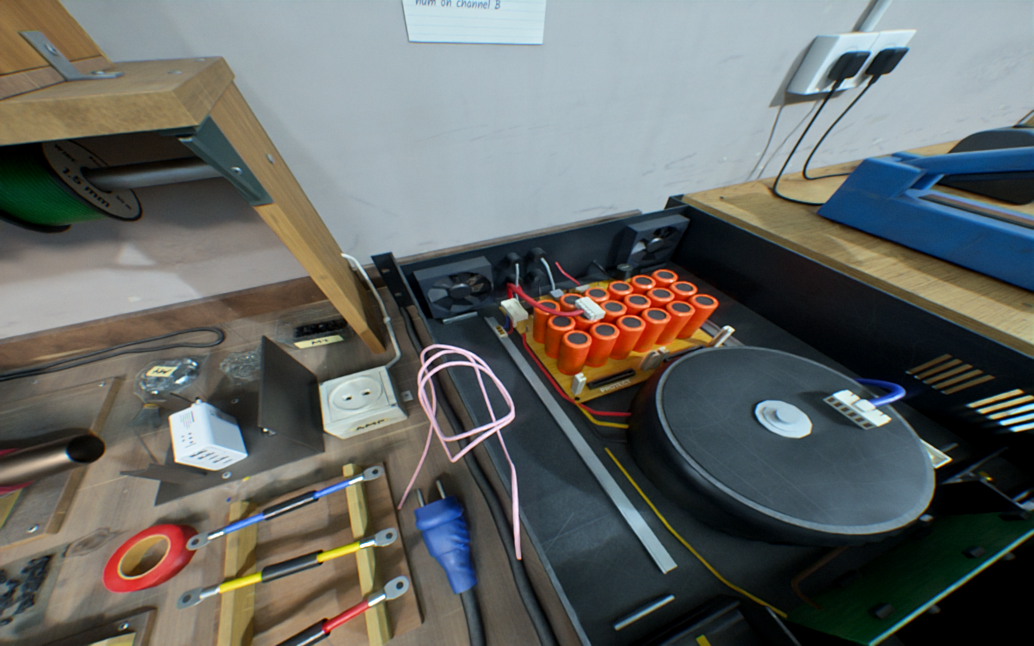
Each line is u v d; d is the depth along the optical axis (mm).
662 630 248
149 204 399
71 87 175
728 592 270
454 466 360
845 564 281
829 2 493
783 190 706
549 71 436
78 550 311
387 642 260
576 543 298
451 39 373
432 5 346
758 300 500
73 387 439
